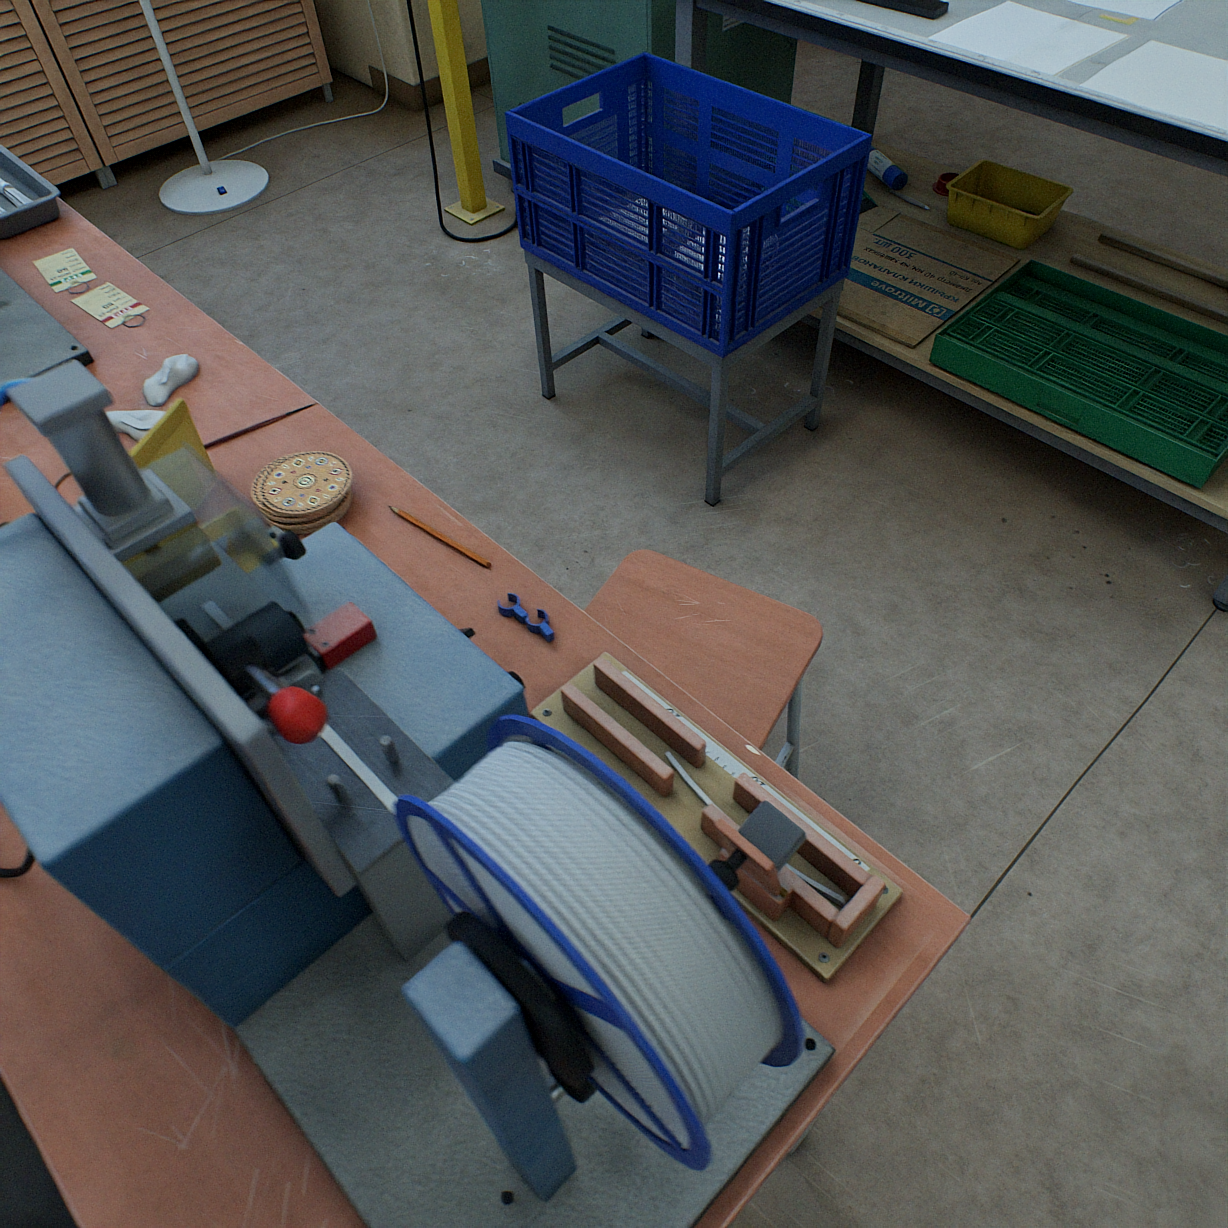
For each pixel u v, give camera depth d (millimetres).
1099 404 1888
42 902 778
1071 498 2135
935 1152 1326
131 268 1402
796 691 1443
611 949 347
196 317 1314
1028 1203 1284
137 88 3085
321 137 3410
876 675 1844
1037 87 1558
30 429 1169
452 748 691
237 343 1272
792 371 2460
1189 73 1550
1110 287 2260
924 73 1745
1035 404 1955
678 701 885
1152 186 3009
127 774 507
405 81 3476
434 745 687
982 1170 1310
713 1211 627
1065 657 1857
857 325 2193
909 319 2187
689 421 2345
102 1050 703
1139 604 1936
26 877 793
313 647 722
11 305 1311
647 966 349
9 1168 1135
